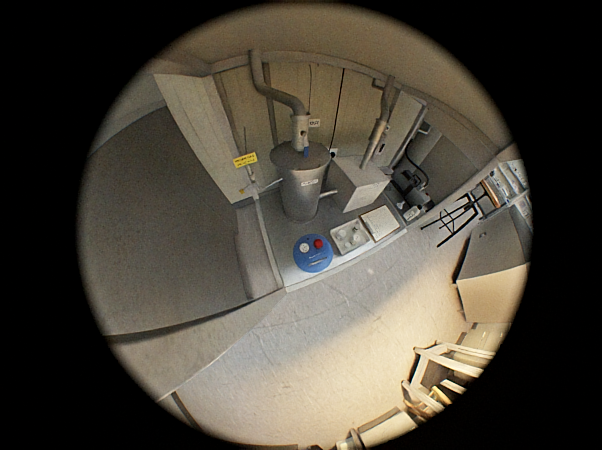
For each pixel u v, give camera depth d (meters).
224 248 0.568
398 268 0.758
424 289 0.663
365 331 0.576
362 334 0.568
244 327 0.122
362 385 0.363
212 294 0.336
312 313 0.645
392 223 0.769
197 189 0.429
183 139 0.310
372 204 0.840
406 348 0.462
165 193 0.229
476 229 0.683
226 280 0.471
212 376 0.340
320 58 0.191
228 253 0.594
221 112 0.283
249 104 0.354
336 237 0.707
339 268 0.648
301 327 0.603
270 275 0.743
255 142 0.551
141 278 0.104
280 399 0.320
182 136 0.299
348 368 0.453
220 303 0.354
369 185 0.575
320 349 0.534
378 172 0.626
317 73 0.291
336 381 0.406
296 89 0.354
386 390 0.293
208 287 0.332
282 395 0.342
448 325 0.454
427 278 0.701
